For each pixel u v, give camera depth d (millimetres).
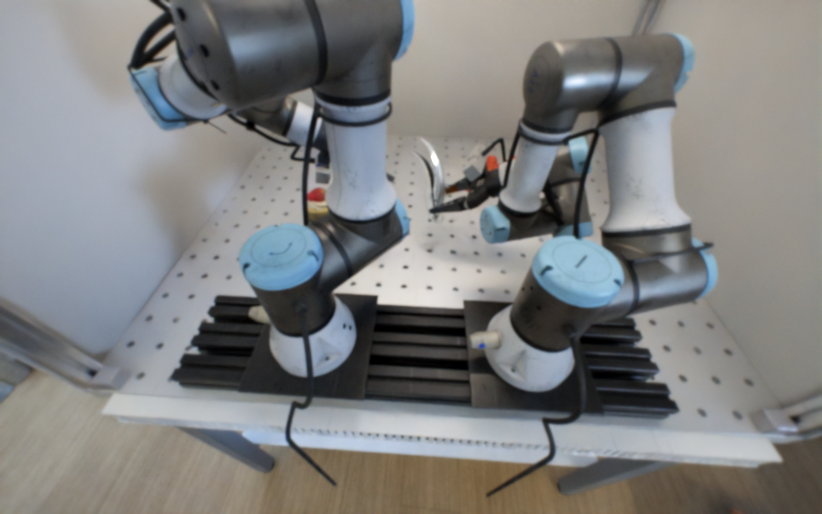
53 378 1294
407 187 863
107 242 516
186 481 1062
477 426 459
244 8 184
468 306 543
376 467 1093
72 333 470
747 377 509
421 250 699
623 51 327
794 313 469
